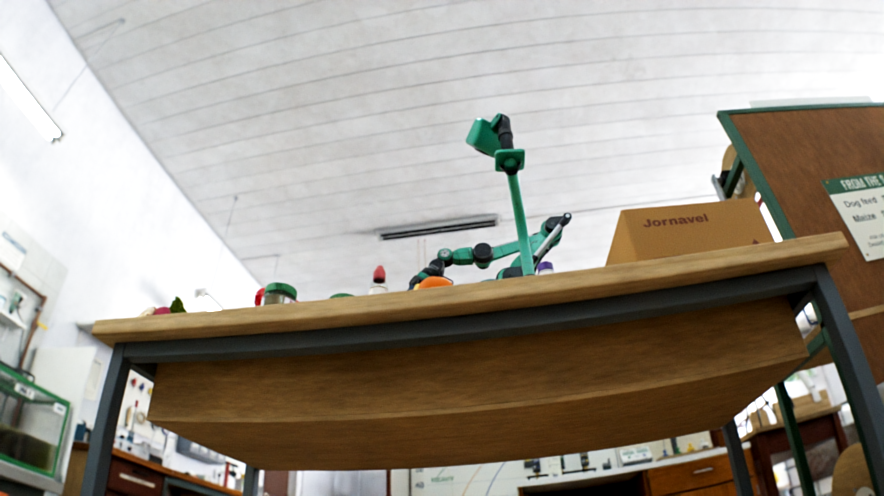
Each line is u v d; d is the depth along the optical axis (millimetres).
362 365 885
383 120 3673
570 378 812
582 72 3373
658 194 4524
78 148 2861
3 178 2188
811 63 3217
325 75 3298
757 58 3221
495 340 877
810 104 1424
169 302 3793
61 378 2161
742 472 1063
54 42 2586
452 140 3878
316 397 859
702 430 1155
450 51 3204
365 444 988
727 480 2077
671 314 848
